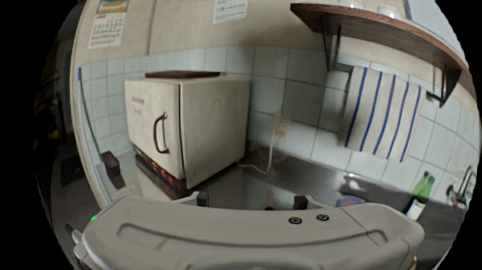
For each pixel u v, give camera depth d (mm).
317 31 523
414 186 468
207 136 575
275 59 660
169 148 489
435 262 245
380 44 430
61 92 1932
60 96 1931
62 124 2168
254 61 710
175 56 975
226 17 715
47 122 1613
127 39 954
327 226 87
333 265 52
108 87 961
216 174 692
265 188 641
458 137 300
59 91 1851
